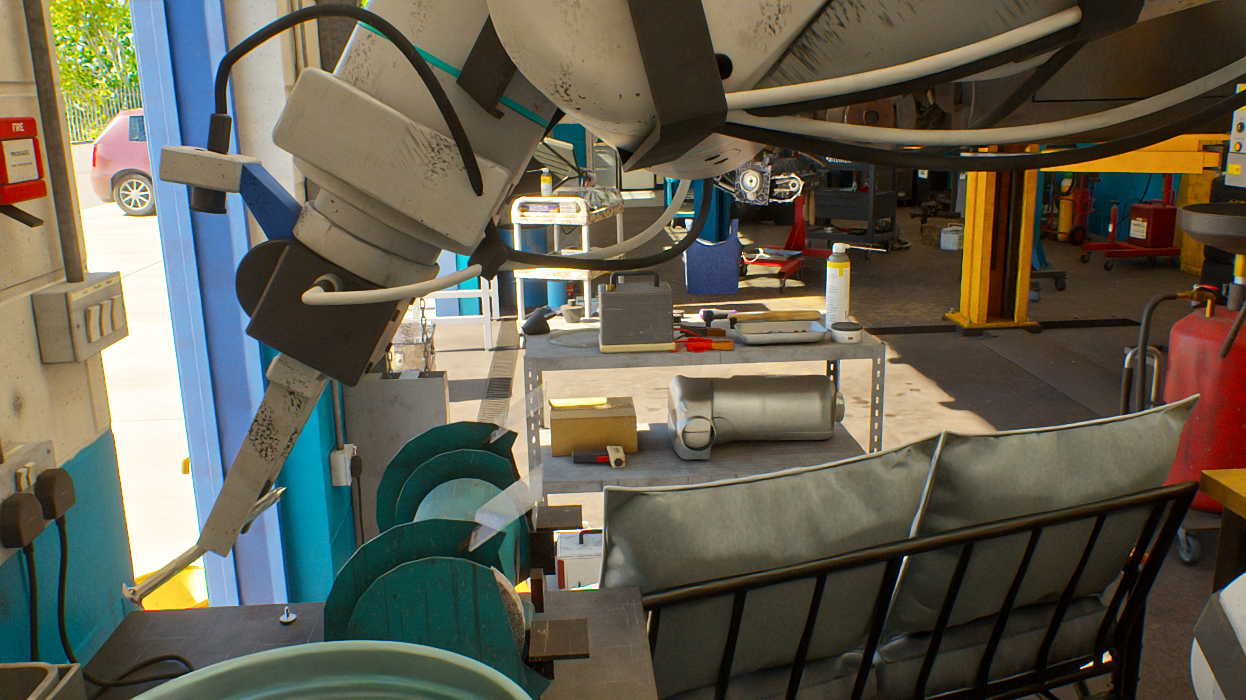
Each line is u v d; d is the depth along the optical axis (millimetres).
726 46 307
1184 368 3366
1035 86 357
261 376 2488
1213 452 3329
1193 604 3146
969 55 312
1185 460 3402
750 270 8986
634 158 368
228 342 2463
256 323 467
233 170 474
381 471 2904
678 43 304
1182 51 4117
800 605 1676
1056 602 2082
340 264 467
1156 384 3416
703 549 1556
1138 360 3333
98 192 14191
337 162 430
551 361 2830
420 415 2871
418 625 952
